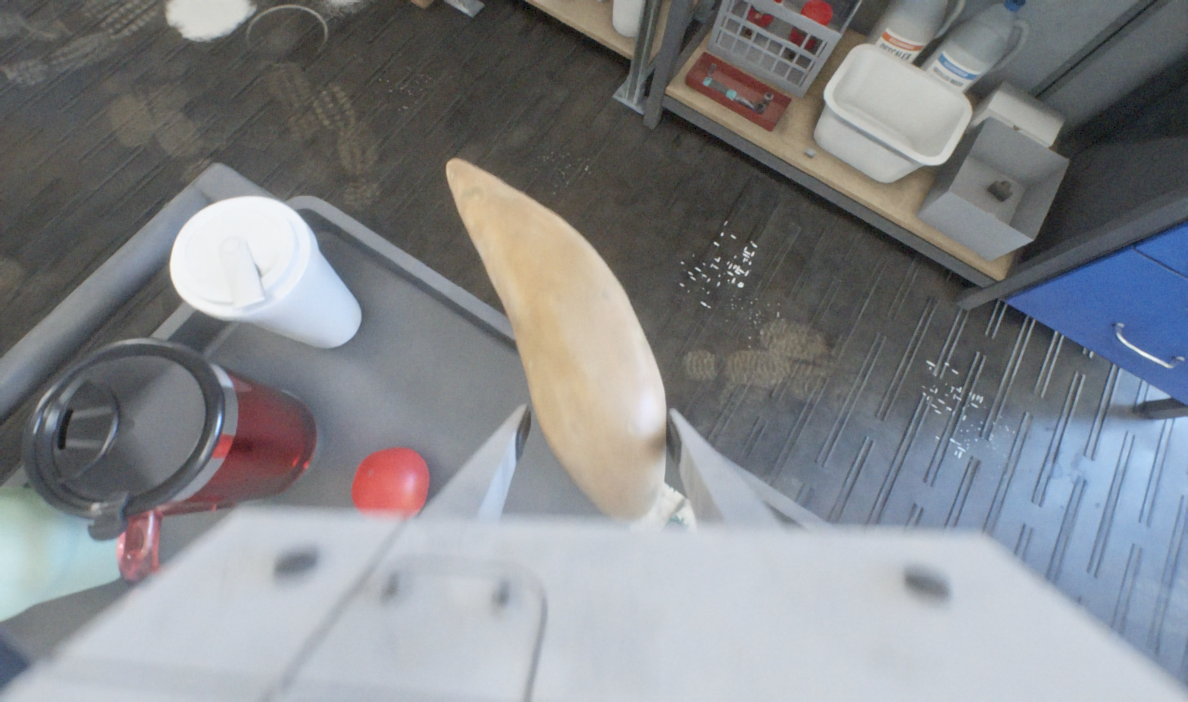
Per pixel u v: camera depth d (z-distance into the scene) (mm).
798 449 1264
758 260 1412
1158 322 1104
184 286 312
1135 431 1341
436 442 436
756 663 57
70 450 282
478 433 441
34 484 269
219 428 286
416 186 1405
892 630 62
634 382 183
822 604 66
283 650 57
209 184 456
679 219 1433
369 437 433
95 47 1465
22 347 404
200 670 54
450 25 1579
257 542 76
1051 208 1330
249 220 329
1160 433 1345
